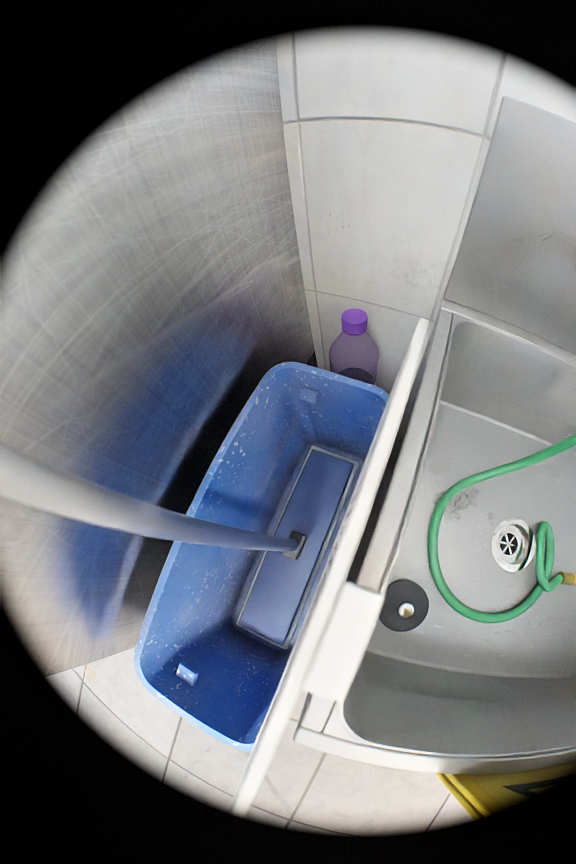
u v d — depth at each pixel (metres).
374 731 0.117
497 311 0.288
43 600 0.078
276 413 0.364
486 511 0.376
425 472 0.404
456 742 0.109
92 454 0.129
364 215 0.241
